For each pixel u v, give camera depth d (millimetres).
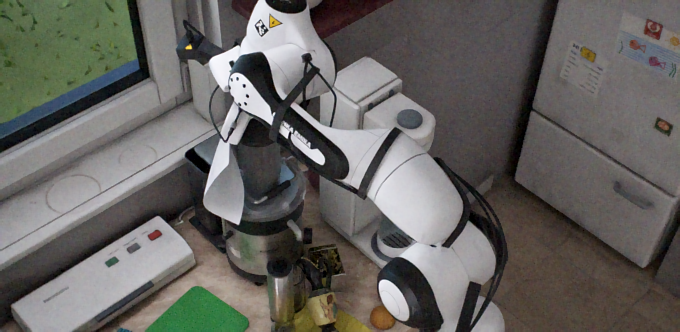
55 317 1727
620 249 3050
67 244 1808
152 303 1842
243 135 1636
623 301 2981
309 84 1339
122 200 1855
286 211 1729
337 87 1706
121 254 1846
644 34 2528
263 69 1287
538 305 2956
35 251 1751
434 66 2511
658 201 2806
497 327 1254
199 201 2044
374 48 2232
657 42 2508
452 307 1241
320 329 1804
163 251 1855
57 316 1729
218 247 1935
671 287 2991
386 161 1232
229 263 1898
